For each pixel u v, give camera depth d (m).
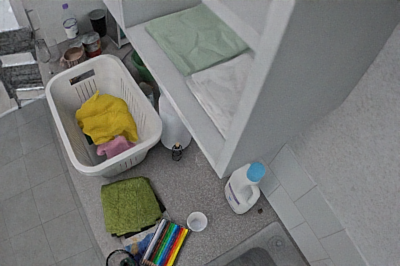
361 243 0.562
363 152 0.486
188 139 1.021
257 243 0.867
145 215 0.857
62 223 1.713
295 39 0.191
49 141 2.046
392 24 0.294
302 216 0.776
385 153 0.430
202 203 0.943
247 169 0.785
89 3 1.278
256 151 0.392
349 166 0.538
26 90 2.121
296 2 0.153
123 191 0.887
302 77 0.260
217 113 0.439
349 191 0.561
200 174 1.001
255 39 0.223
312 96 0.332
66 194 1.828
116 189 0.885
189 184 0.979
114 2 0.550
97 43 1.245
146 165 1.011
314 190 0.678
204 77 0.479
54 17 1.227
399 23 0.308
